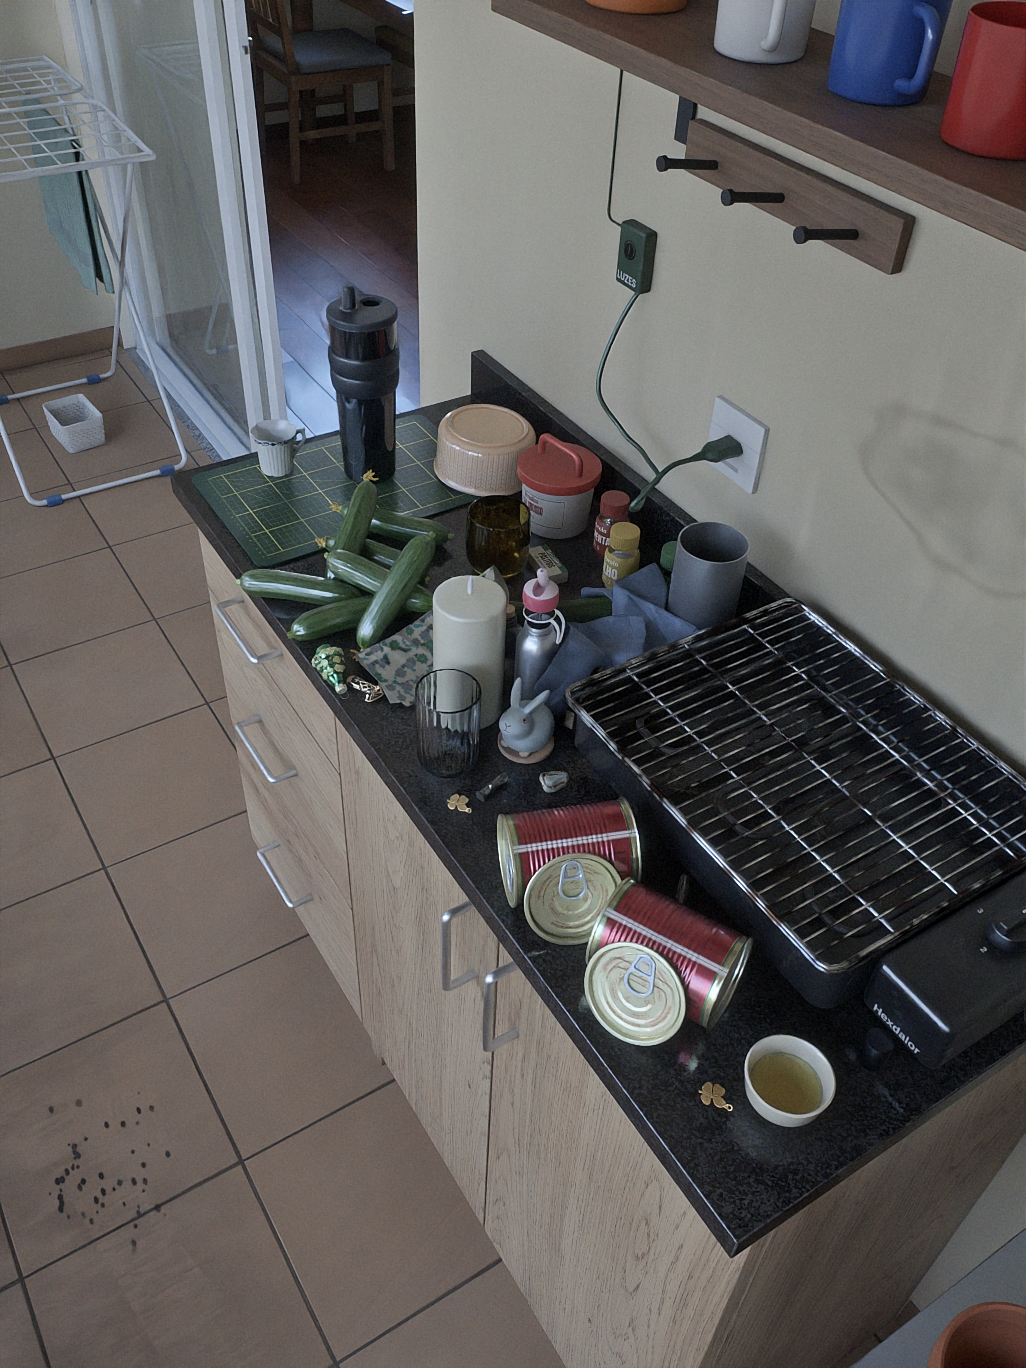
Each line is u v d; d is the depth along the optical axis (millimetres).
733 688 1172
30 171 2482
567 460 1494
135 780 2383
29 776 2380
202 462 3272
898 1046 991
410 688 1291
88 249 2820
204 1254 1706
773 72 930
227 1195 1771
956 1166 1186
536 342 1618
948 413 1061
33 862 2219
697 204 1249
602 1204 1168
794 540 1299
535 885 1032
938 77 939
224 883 2201
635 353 1433
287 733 1625
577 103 1364
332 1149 1830
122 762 2418
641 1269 1135
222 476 1587
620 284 1411
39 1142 1819
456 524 1533
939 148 808
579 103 1361
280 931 2127
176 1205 1757
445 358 1867
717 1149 918
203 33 2398
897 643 1217
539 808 1173
